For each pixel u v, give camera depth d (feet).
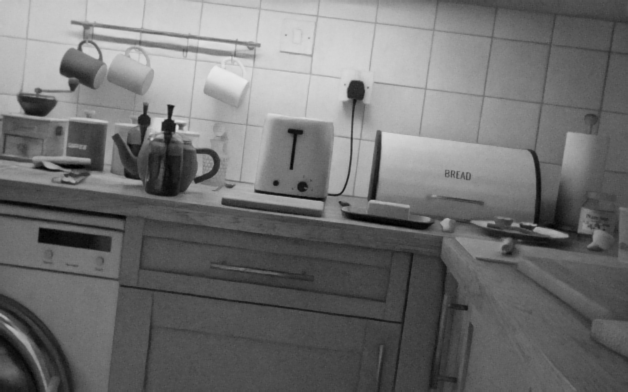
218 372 5.156
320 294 5.053
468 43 6.704
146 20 6.802
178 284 5.087
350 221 5.007
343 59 6.760
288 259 5.067
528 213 5.771
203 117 6.858
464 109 6.756
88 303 5.225
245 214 4.892
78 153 6.176
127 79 6.518
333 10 6.726
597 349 2.439
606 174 6.756
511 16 6.667
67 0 6.814
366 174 6.844
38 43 6.860
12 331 5.104
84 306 5.228
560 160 6.762
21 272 5.225
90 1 6.807
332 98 6.796
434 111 6.768
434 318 5.035
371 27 6.725
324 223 4.876
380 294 5.062
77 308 5.231
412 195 5.800
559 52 6.678
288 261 5.068
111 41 6.831
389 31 6.723
